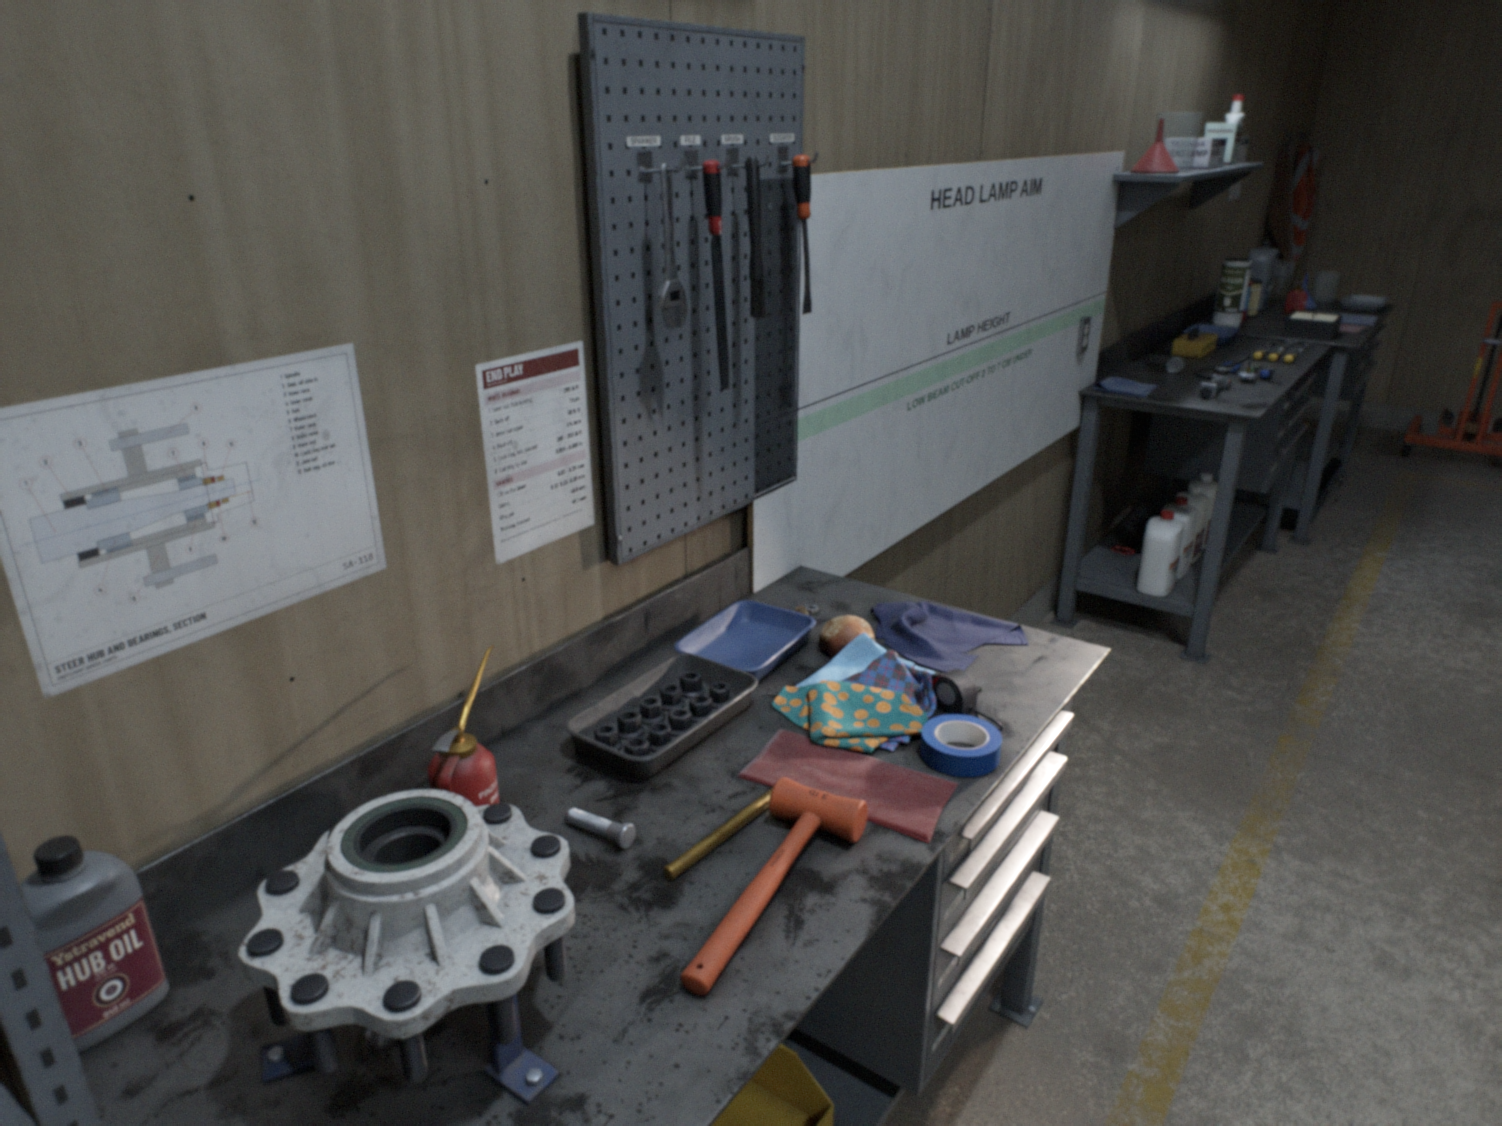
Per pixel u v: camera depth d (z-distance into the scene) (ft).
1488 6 18.075
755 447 6.671
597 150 4.989
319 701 4.564
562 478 5.327
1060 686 5.876
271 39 3.757
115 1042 3.618
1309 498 15.108
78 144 3.339
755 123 5.925
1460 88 18.645
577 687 5.809
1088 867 8.713
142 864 4.066
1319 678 11.648
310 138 3.958
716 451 6.334
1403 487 17.687
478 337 4.824
